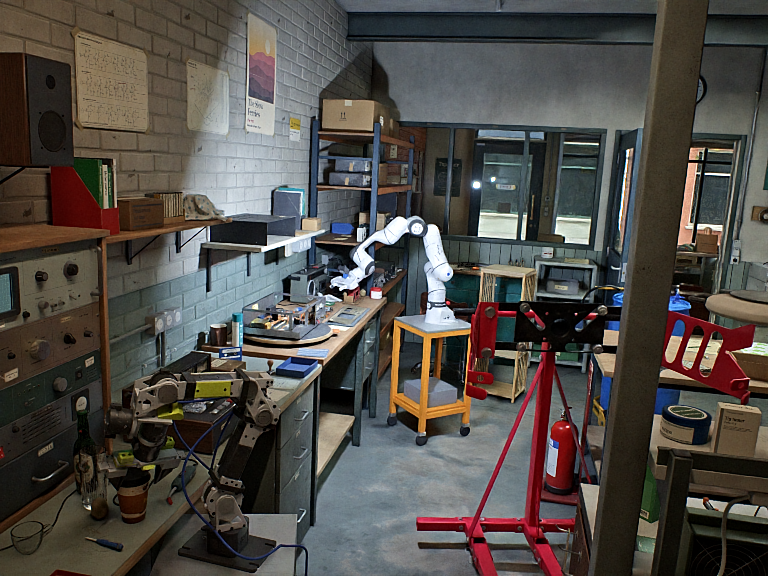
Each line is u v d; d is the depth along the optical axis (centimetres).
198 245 294.8
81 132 208.1
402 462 380.4
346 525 310.7
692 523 127.5
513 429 282.9
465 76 589.2
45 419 158.8
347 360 394.5
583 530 168.1
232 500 152.7
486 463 384.4
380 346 561.0
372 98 610.0
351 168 447.5
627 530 106.1
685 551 126.7
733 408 103.2
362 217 504.6
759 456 106.9
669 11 91.4
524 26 483.2
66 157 167.1
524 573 279.7
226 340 303.9
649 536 158.0
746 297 125.7
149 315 257.1
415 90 600.6
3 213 178.5
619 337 105.2
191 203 264.6
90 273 171.5
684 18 91.2
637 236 97.9
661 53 92.6
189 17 268.9
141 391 138.4
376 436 415.4
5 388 144.8
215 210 269.7
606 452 107.7
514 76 580.6
